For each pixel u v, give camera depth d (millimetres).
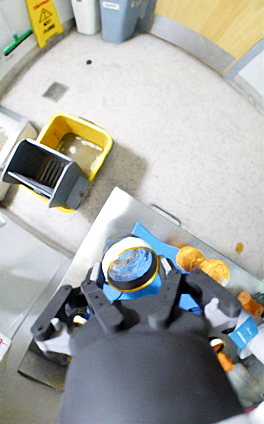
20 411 129
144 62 1153
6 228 862
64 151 998
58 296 122
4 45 614
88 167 1023
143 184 1225
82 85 1116
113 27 904
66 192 736
